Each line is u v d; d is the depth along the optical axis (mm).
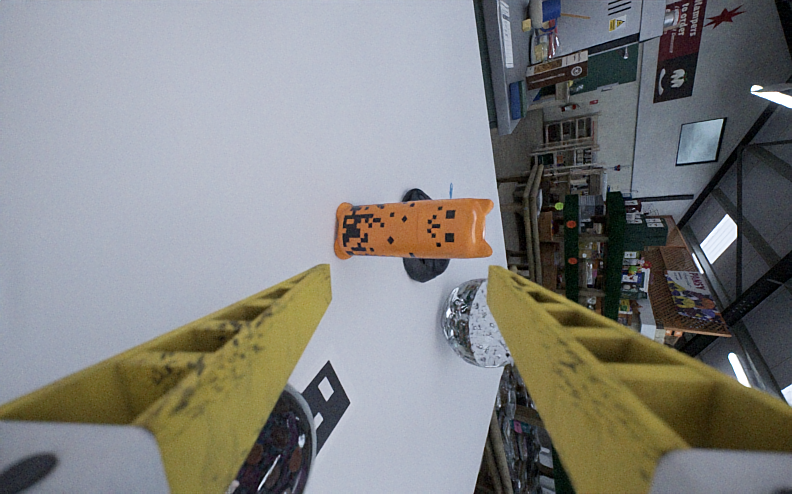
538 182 3298
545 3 1114
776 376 5231
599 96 8728
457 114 434
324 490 209
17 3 95
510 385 1919
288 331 70
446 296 399
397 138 292
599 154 9493
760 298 5876
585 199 3377
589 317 61
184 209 135
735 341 6283
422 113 338
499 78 765
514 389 2210
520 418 1886
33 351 97
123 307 117
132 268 119
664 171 8962
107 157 113
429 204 178
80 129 107
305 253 194
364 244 199
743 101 7484
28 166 97
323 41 207
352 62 234
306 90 195
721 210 8115
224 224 150
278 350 65
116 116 115
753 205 7070
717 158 8333
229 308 66
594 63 5495
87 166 108
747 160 7789
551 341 55
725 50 7181
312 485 199
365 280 248
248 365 53
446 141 399
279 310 66
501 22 717
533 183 3302
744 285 6544
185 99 135
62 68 103
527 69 1049
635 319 6849
